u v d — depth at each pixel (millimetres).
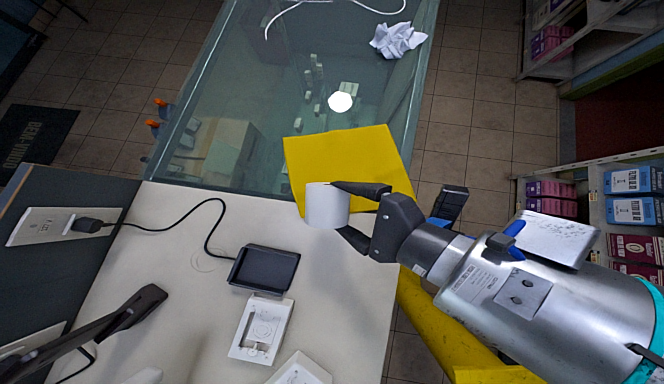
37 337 302
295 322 346
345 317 347
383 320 346
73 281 333
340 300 353
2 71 1507
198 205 390
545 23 1444
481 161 1376
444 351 498
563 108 1464
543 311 95
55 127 1458
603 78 1250
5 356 270
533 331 95
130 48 1623
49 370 331
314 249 374
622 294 90
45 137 1440
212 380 328
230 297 356
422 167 1370
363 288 358
